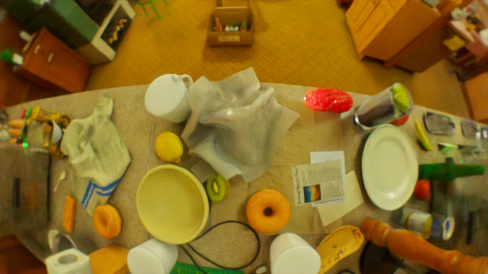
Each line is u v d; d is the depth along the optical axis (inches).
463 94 55.46
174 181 12.38
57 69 34.22
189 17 58.66
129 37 57.24
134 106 14.50
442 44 31.30
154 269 7.75
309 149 13.74
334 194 12.88
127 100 14.65
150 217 10.50
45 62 28.38
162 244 9.77
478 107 44.38
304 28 57.48
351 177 13.25
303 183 13.10
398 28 33.82
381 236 9.44
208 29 49.32
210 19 49.66
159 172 11.04
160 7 61.22
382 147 13.52
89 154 12.07
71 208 11.47
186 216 11.93
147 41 56.16
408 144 13.10
